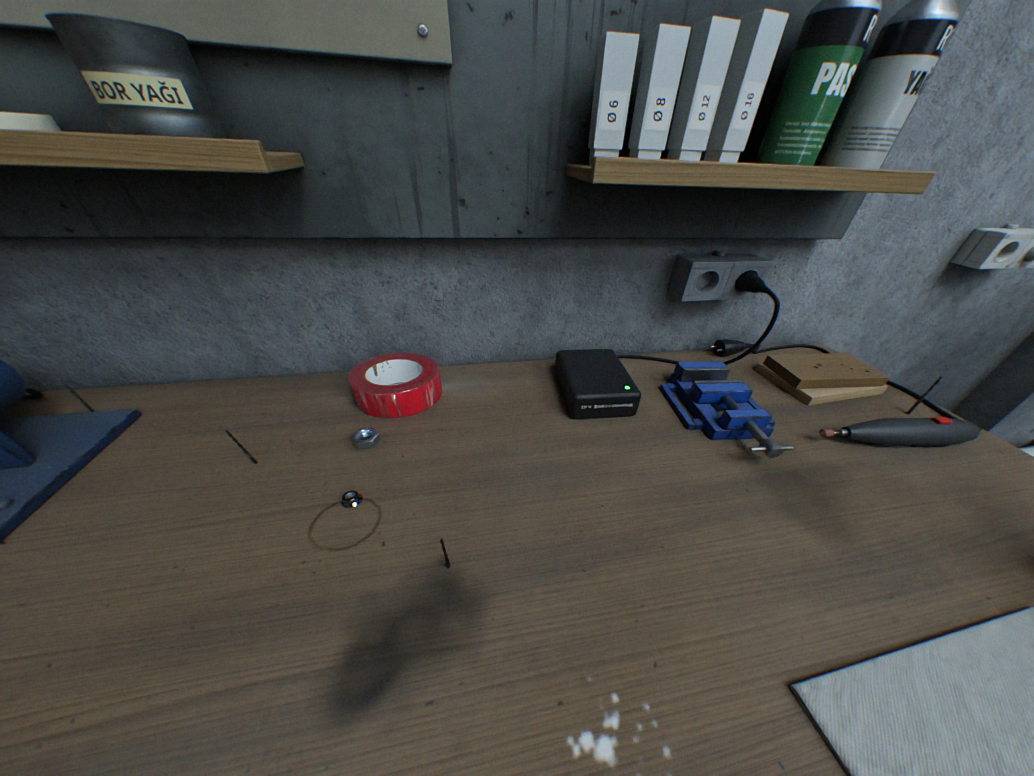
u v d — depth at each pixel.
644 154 0.426
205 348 0.564
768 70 0.398
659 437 0.515
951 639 0.305
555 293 0.621
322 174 0.428
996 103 0.565
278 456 0.455
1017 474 0.483
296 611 0.308
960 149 0.600
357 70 0.380
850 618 0.322
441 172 0.450
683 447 0.500
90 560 0.337
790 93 0.421
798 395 0.610
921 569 0.364
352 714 0.254
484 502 0.409
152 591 0.316
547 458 0.471
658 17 0.399
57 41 0.330
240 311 0.540
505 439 0.498
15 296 0.475
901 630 0.315
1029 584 0.355
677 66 0.378
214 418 0.510
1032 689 0.280
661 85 0.386
